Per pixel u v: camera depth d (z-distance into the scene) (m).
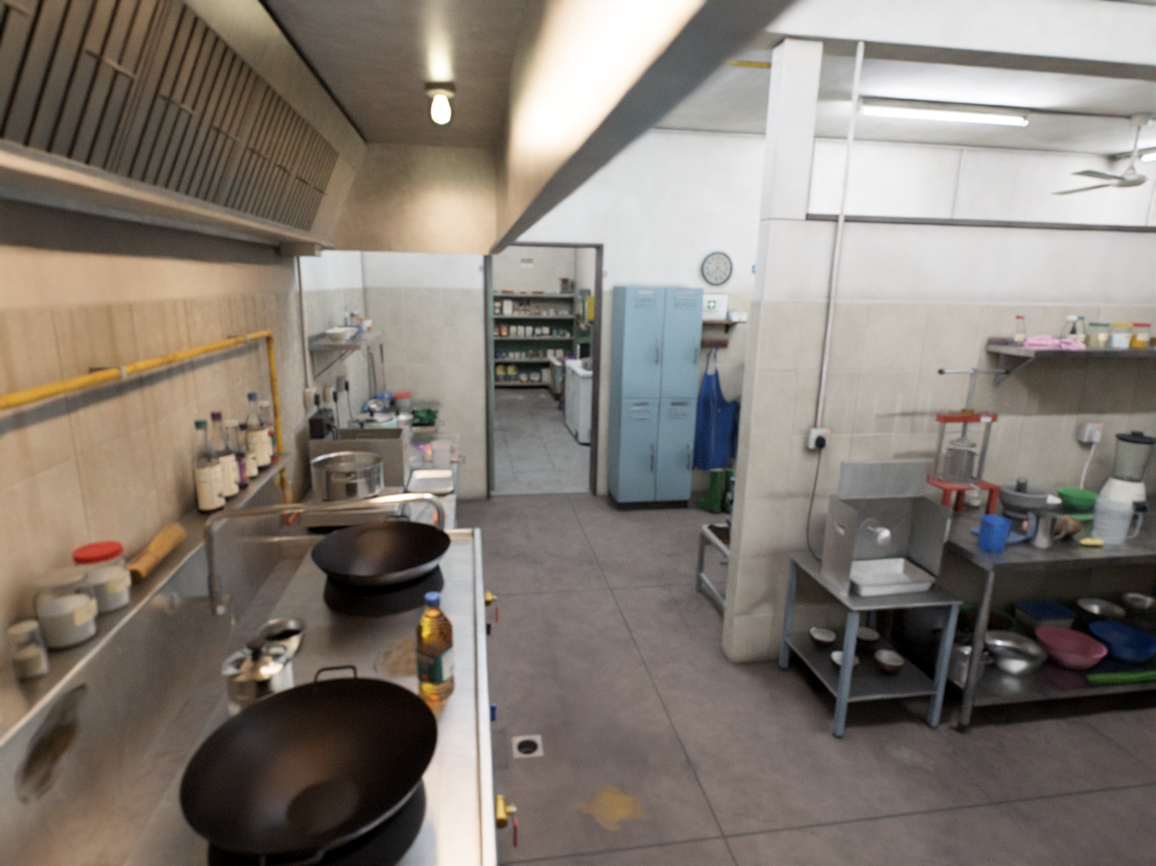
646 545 4.534
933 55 2.661
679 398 5.043
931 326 2.884
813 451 2.939
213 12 1.251
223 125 1.499
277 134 1.842
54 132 0.982
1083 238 2.905
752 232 5.249
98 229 1.398
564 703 2.819
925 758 2.530
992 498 2.802
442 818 1.240
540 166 1.202
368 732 1.362
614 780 2.389
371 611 1.964
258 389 2.416
